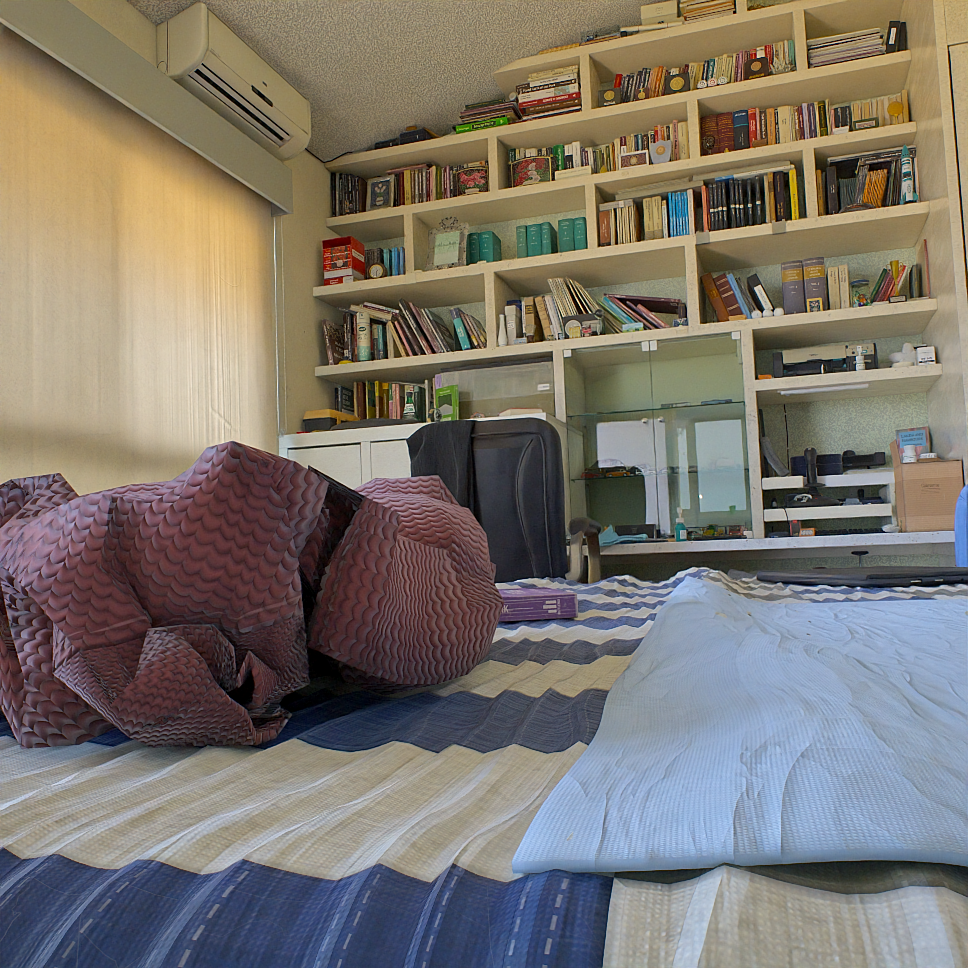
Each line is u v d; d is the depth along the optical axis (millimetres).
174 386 3394
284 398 4207
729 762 205
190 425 3470
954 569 1142
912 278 3903
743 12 4118
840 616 669
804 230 3841
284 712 298
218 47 3483
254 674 284
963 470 3335
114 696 271
